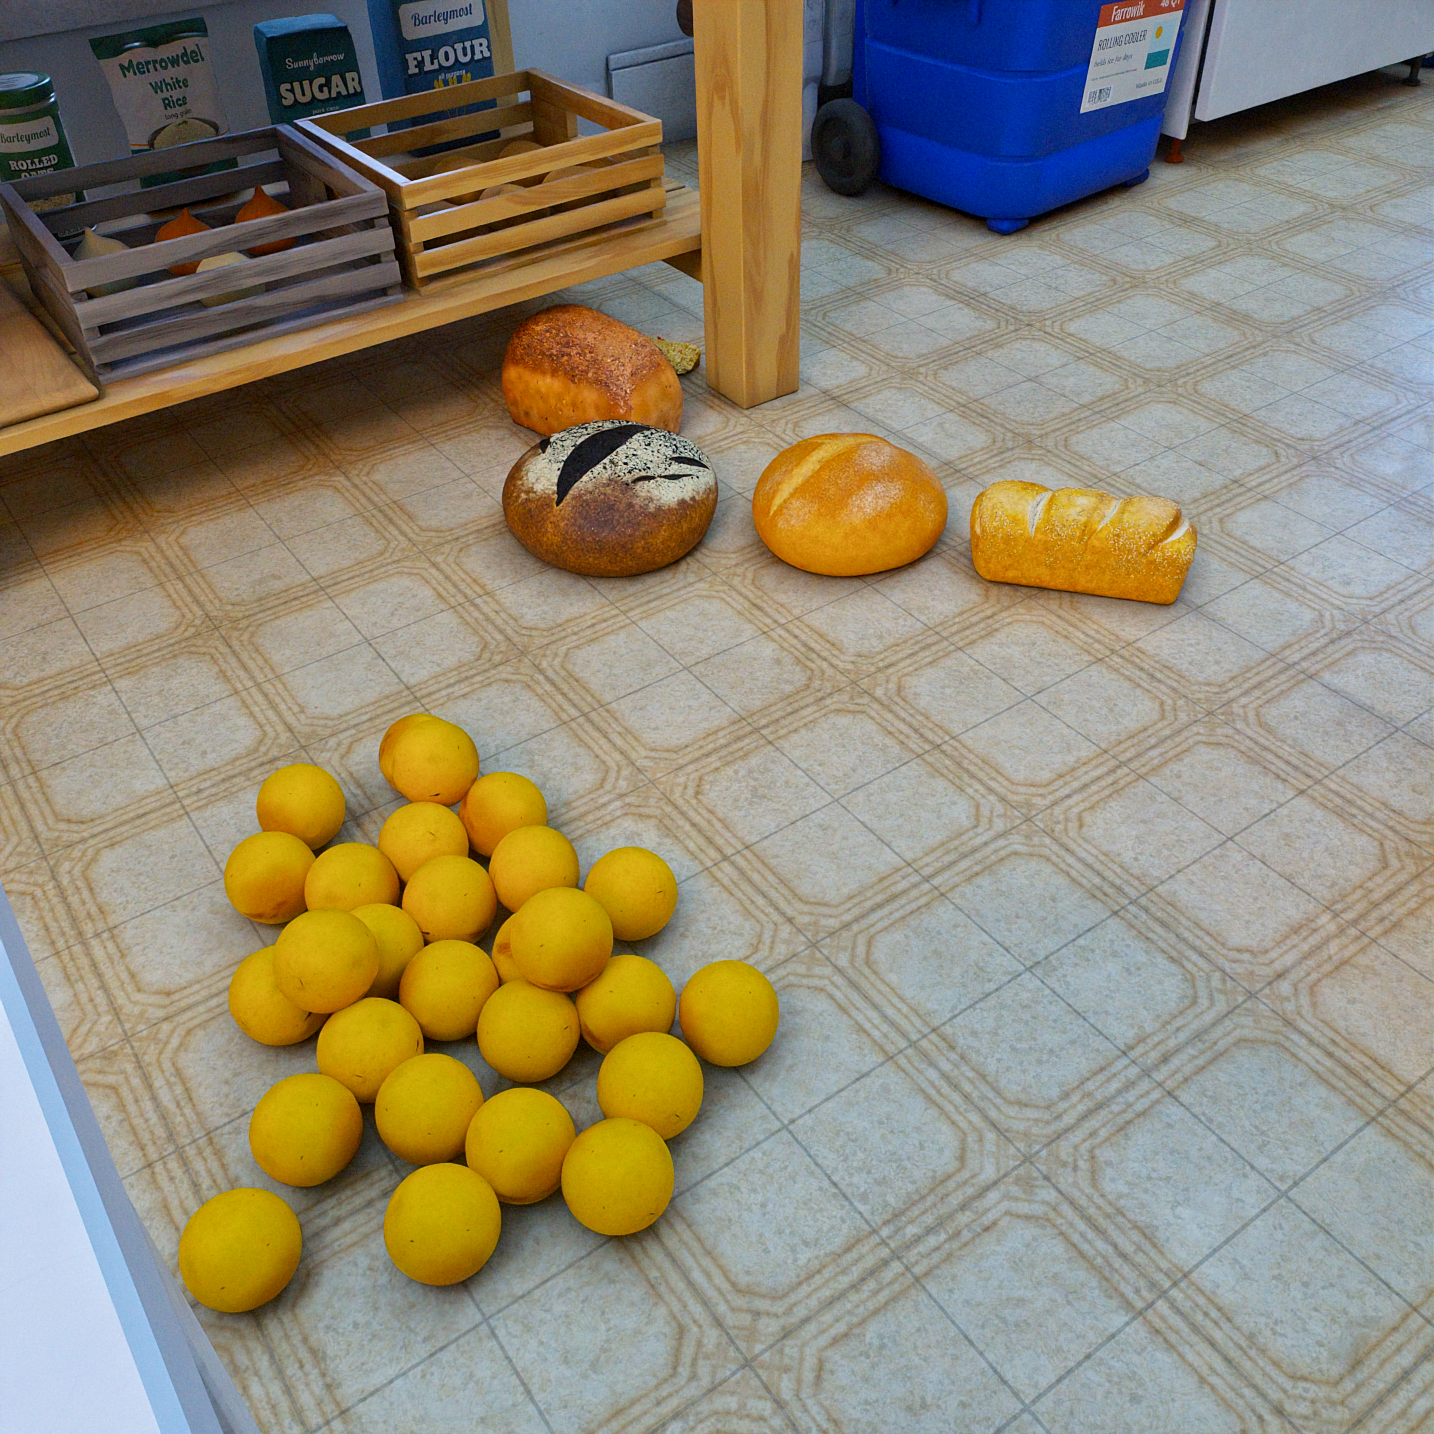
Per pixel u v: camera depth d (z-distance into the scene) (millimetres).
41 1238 101
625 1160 859
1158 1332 840
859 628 1397
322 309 1532
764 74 1517
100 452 1725
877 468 1442
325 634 1416
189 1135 966
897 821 1184
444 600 1456
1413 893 1104
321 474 1667
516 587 1471
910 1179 924
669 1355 838
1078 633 1380
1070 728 1270
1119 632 1379
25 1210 102
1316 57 2383
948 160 2162
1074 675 1329
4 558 1544
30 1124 108
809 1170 931
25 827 1210
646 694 1326
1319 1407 804
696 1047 967
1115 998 1033
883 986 1048
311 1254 895
